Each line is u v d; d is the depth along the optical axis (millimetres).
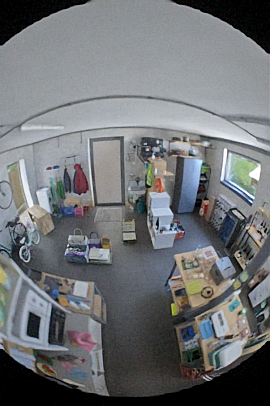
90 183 4073
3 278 247
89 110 1108
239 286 504
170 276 1703
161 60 229
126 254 2677
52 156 3556
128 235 3159
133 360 414
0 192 1855
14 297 223
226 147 2700
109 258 2494
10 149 2059
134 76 409
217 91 350
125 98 811
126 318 1293
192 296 923
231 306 561
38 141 3227
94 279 2029
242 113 454
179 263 1404
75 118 1399
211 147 3172
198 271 1228
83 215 4047
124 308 1488
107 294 1745
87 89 527
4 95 132
